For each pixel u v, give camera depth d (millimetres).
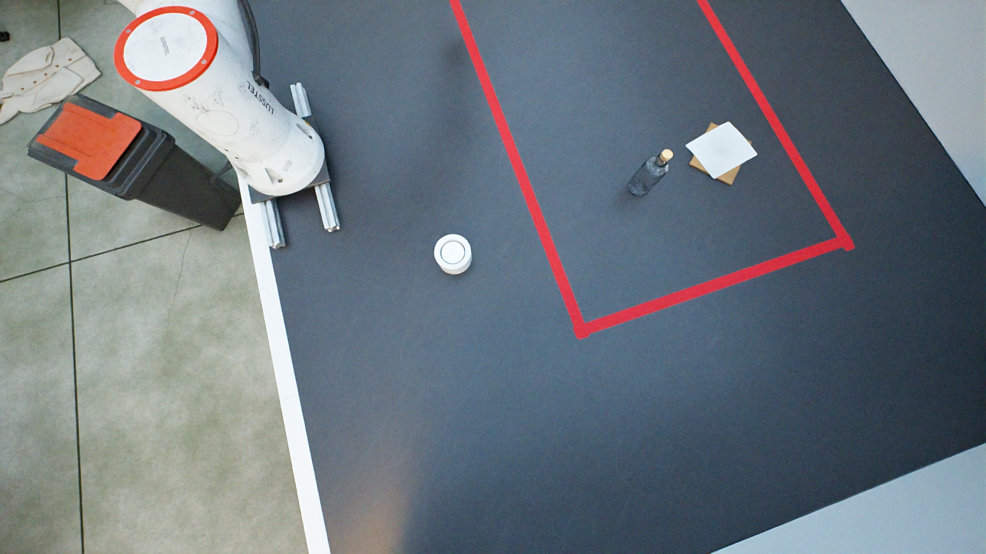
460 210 579
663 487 485
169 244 1501
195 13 375
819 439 498
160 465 1307
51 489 1291
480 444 499
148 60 362
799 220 572
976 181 576
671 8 670
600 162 597
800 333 531
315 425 506
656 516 477
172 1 384
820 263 556
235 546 1247
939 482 454
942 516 404
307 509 484
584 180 590
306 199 585
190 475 1299
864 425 502
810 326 534
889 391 512
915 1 578
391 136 611
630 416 506
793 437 499
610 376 519
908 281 548
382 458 495
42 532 1260
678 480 487
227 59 382
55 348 1405
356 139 610
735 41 652
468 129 613
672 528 474
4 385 1374
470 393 514
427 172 595
